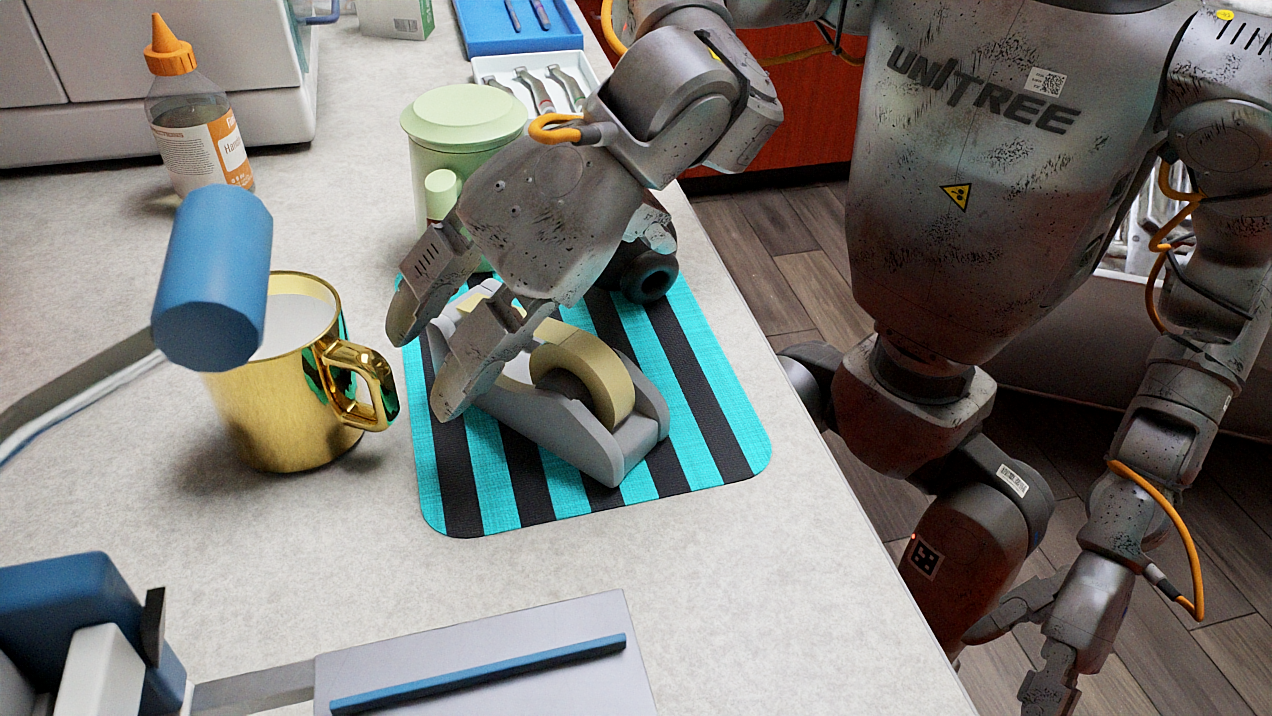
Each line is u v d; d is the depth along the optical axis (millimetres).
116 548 453
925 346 709
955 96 570
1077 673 659
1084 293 1388
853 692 410
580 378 483
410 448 513
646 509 486
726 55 448
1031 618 646
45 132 699
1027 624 1470
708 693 406
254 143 752
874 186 662
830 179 2581
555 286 418
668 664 416
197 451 505
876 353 794
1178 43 510
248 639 417
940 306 671
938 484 809
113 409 527
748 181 2511
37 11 642
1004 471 776
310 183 732
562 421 482
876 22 613
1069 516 1651
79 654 251
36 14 643
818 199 2491
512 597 440
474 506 481
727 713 399
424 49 952
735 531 477
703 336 600
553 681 320
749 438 529
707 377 569
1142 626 1477
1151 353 660
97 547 453
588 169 415
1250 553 1603
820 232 2361
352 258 654
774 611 441
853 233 711
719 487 501
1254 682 1407
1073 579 619
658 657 419
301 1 769
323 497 483
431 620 429
